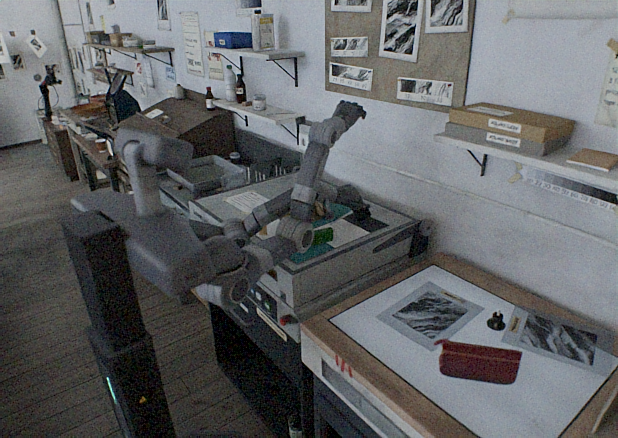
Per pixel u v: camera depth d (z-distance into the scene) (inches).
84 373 93.71
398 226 63.77
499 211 59.27
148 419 46.12
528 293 56.89
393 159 72.04
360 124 75.89
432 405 41.42
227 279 37.89
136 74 164.67
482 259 63.77
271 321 63.28
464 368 43.42
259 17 80.81
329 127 47.71
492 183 58.89
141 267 36.69
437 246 69.92
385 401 42.83
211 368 94.55
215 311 86.38
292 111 90.62
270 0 86.08
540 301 55.26
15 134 256.98
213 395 87.90
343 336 50.38
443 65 58.98
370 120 73.69
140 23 146.85
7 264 135.71
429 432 38.76
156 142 37.58
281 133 96.85
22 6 237.29
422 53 61.08
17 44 241.82
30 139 263.10
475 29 54.33
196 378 92.09
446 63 58.52
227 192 77.52
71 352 99.67
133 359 42.48
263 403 81.68
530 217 55.17
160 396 46.43
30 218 166.56
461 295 56.95
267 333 65.80
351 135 78.55
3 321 109.93
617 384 42.45
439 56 59.06
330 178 87.21
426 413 40.62
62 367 95.30
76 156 192.83
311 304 56.48
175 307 114.27
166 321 109.23
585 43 44.72
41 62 252.33
